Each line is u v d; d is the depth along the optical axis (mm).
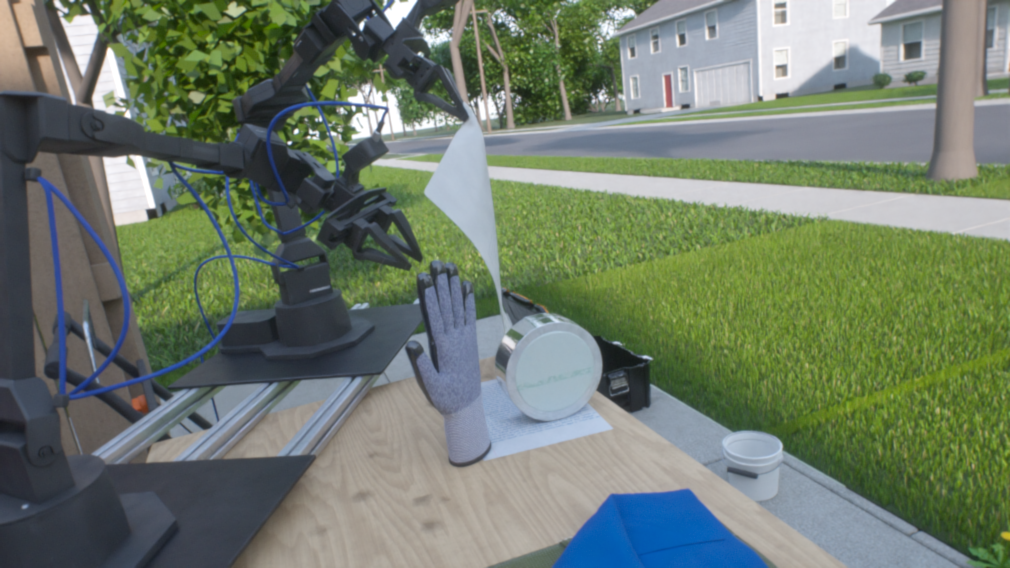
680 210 6812
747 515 621
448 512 695
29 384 594
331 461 842
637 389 2696
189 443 956
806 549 566
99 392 619
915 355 2809
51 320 1582
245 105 1077
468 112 893
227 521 670
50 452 591
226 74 3274
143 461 1719
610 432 813
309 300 1202
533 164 15492
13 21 1438
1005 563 1639
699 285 4245
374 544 659
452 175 823
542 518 662
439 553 631
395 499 734
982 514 1810
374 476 790
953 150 6440
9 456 586
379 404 997
